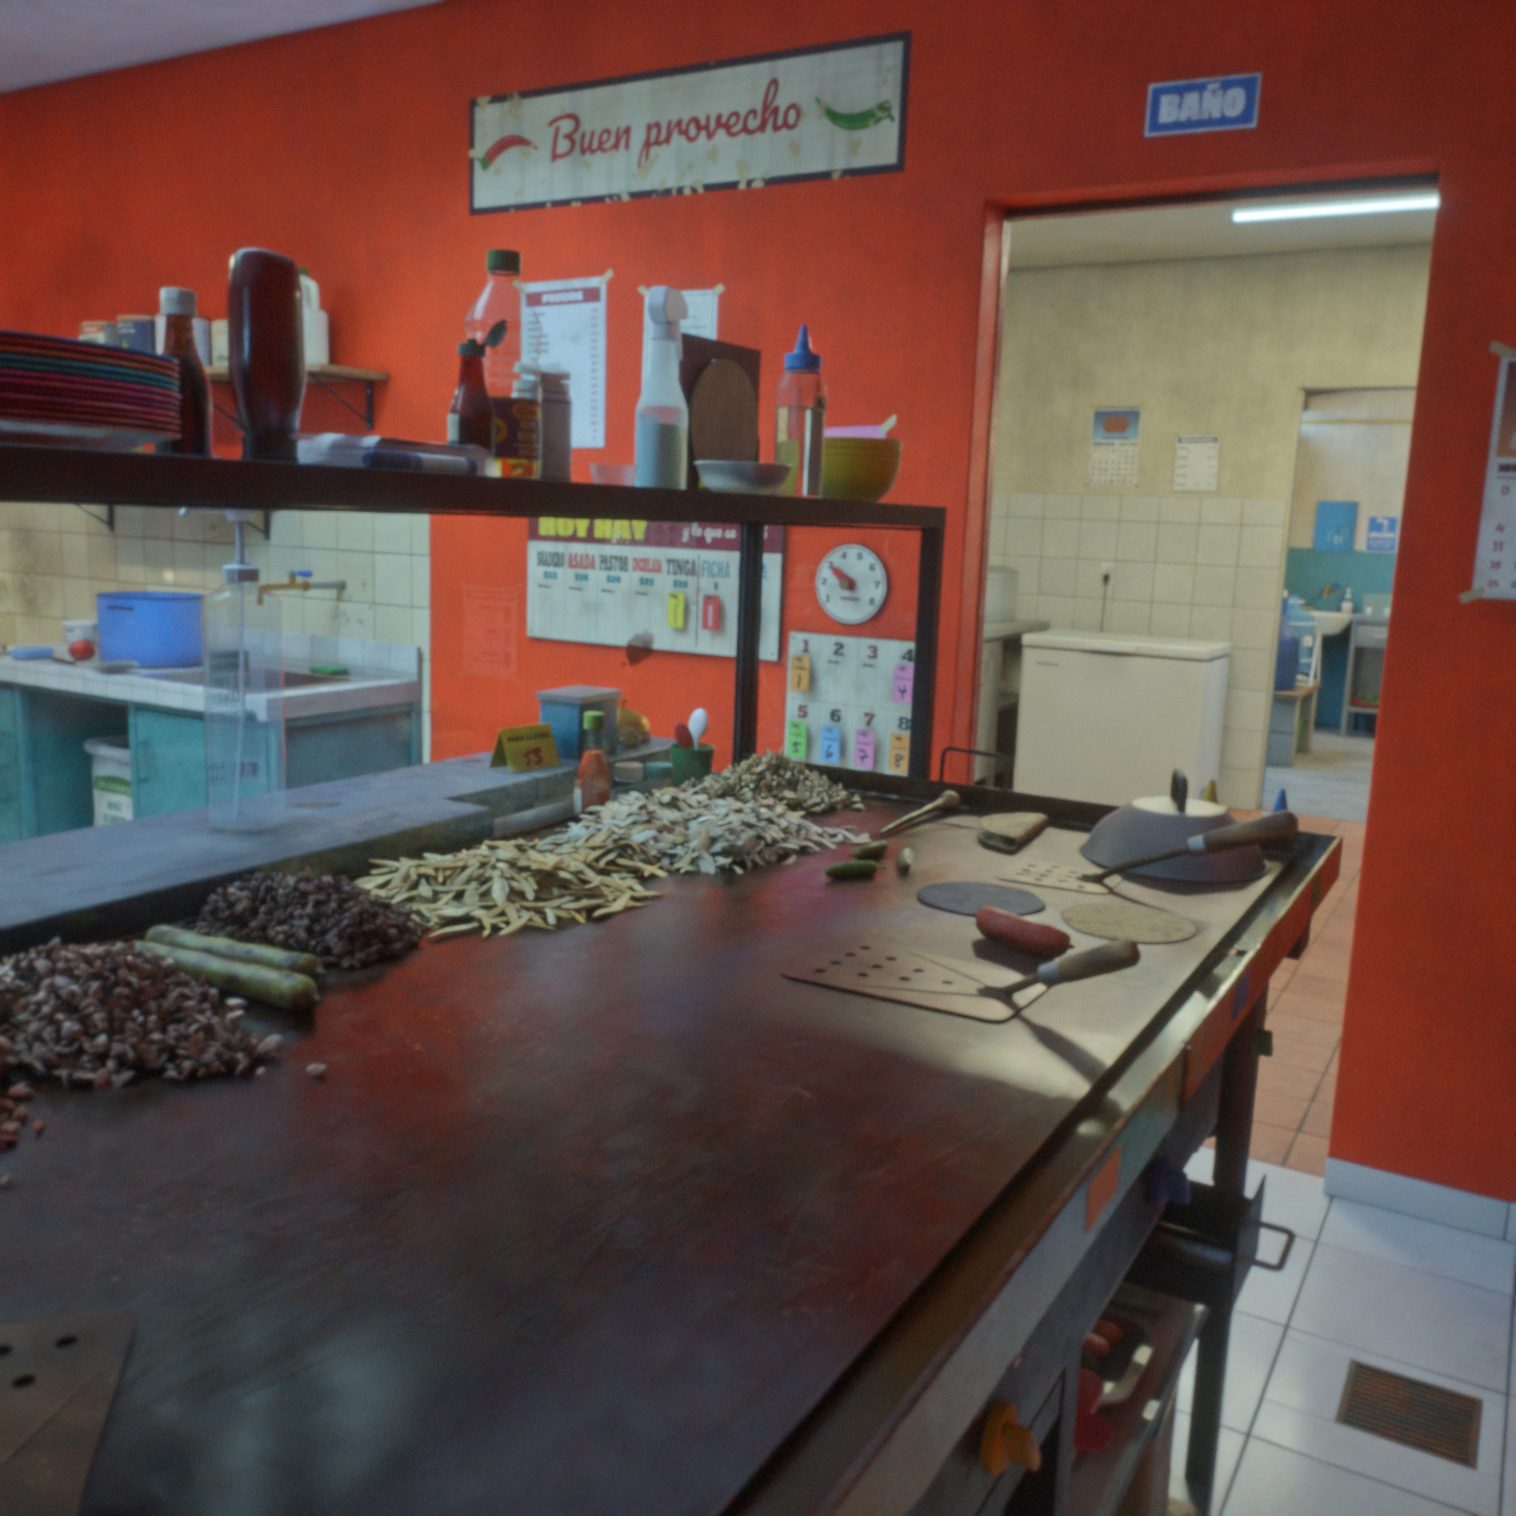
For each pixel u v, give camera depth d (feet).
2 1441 1.786
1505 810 8.591
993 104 9.667
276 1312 2.107
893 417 10.346
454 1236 2.346
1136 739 21.282
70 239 15.010
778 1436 1.866
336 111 12.806
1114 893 4.728
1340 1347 7.663
